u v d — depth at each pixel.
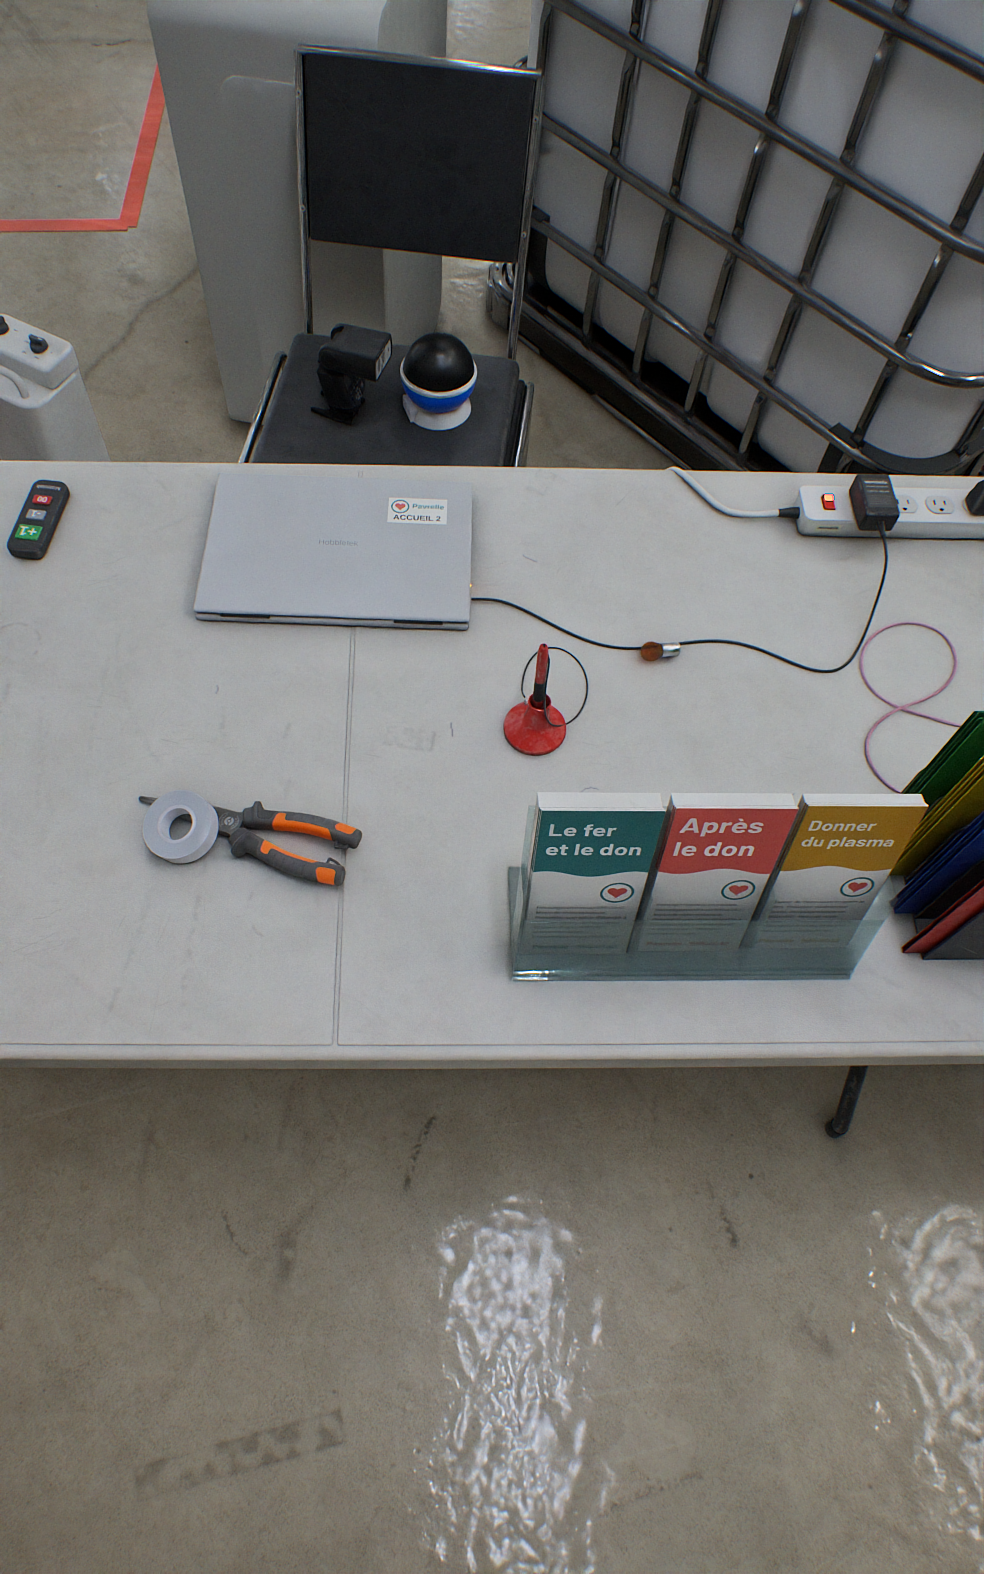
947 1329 1.512
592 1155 1.619
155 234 2.678
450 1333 1.493
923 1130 1.650
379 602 1.164
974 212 1.530
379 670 1.146
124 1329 1.482
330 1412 1.440
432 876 1.030
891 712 1.134
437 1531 1.377
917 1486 1.416
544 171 2.156
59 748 1.086
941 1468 1.427
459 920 1.008
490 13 3.264
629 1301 1.520
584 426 2.387
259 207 1.842
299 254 1.908
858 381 1.856
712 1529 1.386
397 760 1.092
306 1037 0.949
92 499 1.253
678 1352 1.489
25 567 1.200
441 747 1.101
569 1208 1.580
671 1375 1.475
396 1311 1.505
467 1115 1.643
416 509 1.232
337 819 1.057
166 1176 1.584
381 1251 1.543
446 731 1.111
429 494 1.244
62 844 1.034
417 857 1.039
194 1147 1.606
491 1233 1.560
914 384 1.781
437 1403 1.450
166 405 2.379
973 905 0.892
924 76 1.474
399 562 1.193
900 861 1.009
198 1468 1.403
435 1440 1.428
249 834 1.020
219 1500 1.386
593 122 1.984
